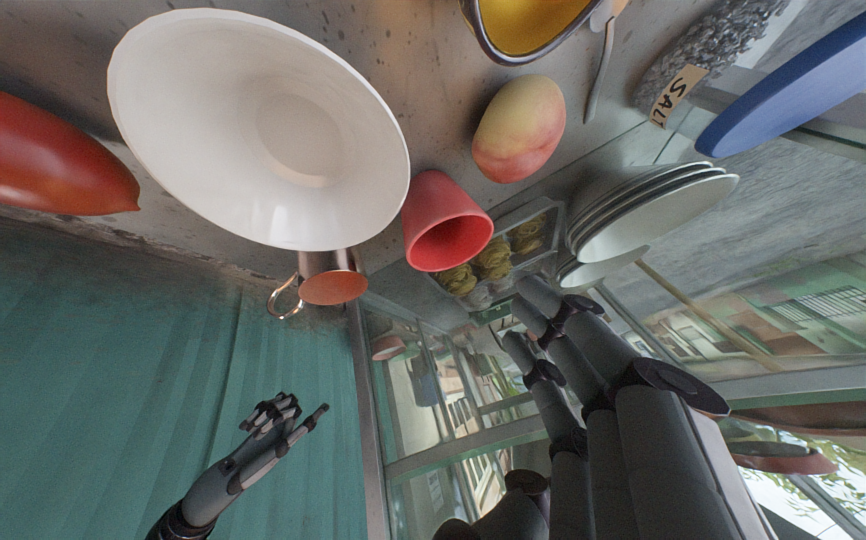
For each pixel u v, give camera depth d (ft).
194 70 0.475
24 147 0.512
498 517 0.289
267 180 0.733
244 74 0.546
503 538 0.275
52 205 0.550
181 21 0.387
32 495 2.913
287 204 0.771
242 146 0.665
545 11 0.563
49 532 2.894
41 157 0.520
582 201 1.268
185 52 0.435
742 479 0.205
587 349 0.293
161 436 3.554
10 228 3.533
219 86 0.539
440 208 0.767
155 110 0.478
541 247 1.706
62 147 0.535
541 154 0.757
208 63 0.476
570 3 0.538
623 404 0.233
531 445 1.012
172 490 3.470
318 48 0.428
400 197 0.731
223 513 3.781
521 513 0.299
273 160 0.732
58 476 3.027
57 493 2.987
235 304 5.039
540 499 0.316
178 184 0.556
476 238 0.980
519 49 0.542
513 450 1.110
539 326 0.405
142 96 0.451
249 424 1.232
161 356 3.883
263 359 4.977
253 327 5.115
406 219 0.866
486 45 0.489
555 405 0.357
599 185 1.232
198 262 4.598
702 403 0.224
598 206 1.158
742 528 0.166
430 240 1.077
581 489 0.278
